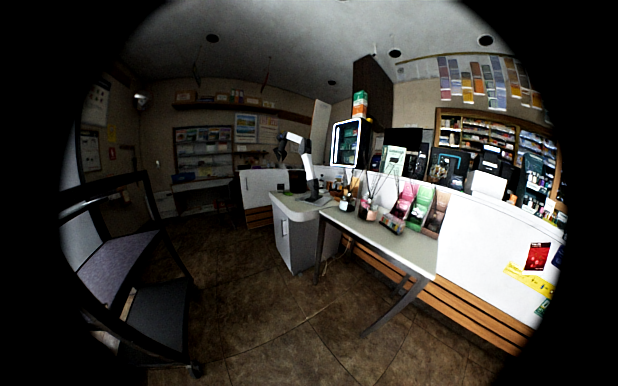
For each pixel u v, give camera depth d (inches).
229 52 31.83
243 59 41.50
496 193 9.93
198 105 51.29
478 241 12.63
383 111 61.07
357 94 34.38
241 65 46.76
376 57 32.58
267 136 98.71
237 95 62.94
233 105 66.25
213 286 29.64
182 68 26.34
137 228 34.76
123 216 23.56
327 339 20.74
